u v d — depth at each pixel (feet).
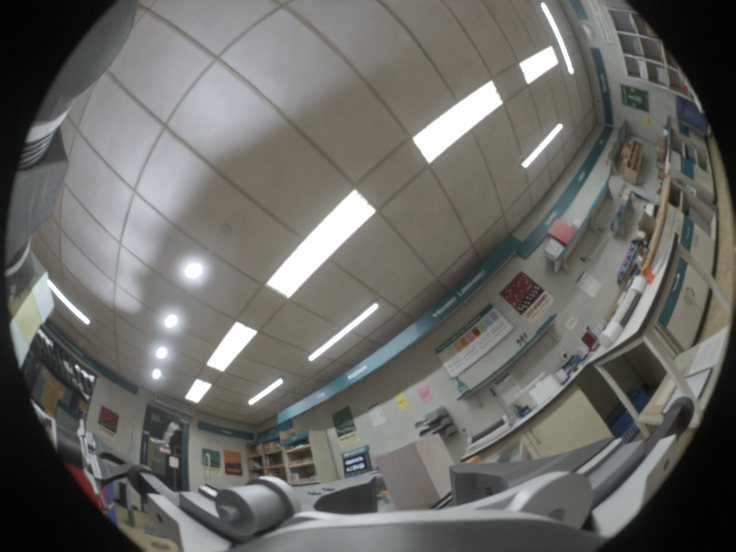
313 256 5.968
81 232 2.029
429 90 4.071
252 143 3.683
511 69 3.898
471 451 3.389
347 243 5.888
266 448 8.526
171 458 4.475
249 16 1.748
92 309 3.123
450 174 5.647
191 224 4.038
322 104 3.706
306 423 9.342
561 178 7.175
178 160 3.112
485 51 3.471
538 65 3.797
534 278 6.457
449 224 6.669
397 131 4.548
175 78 1.941
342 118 4.025
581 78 4.085
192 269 3.172
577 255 5.444
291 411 8.841
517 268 7.171
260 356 7.362
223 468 6.739
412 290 7.840
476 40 3.222
